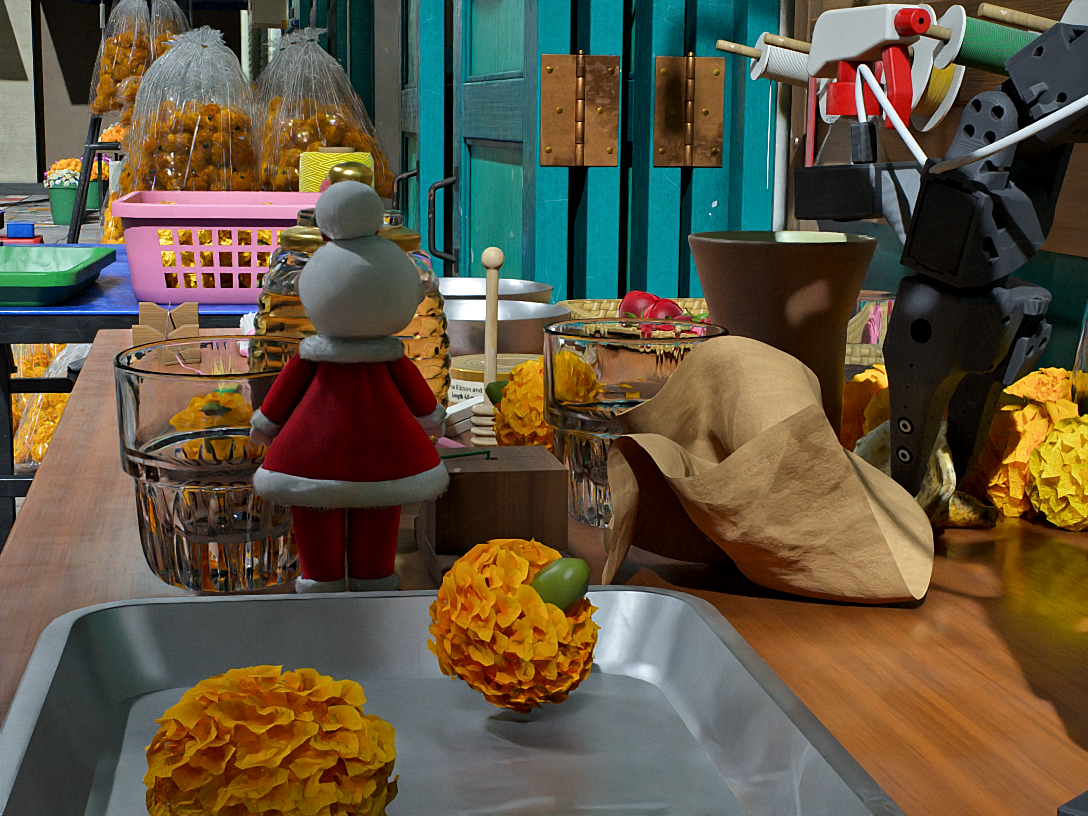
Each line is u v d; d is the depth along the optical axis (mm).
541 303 1310
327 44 6080
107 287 1959
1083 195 1072
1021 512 829
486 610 517
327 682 399
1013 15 946
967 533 797
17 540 762
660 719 542
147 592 682
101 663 556
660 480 725
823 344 838
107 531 780
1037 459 803
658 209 1940
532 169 1926
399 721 537
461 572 531
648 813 469
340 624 580
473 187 2364
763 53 1417
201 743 383
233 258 1783
